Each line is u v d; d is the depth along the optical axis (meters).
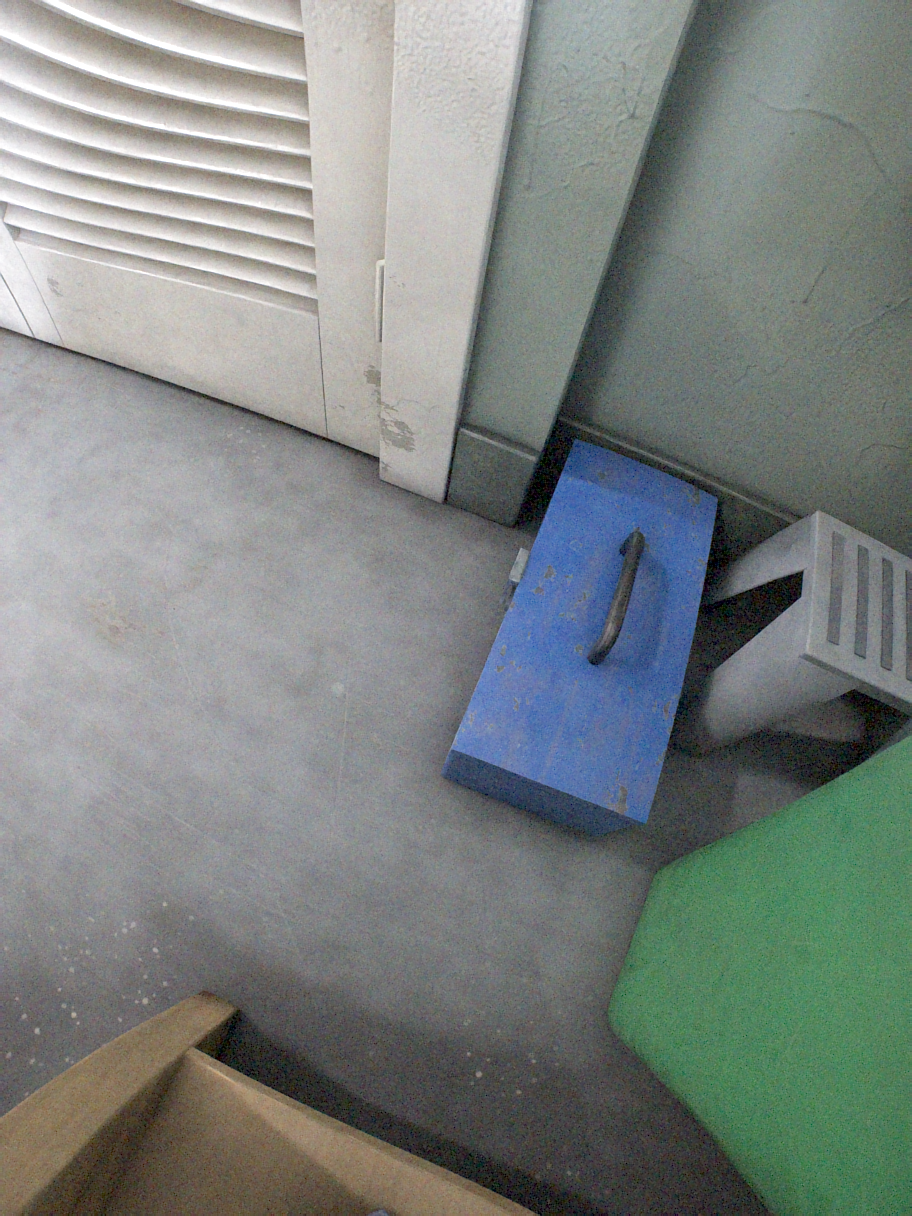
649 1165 0.426
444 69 0.314
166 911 0.490
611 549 0.573
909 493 0.522
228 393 0.742
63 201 0.562
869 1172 0.177
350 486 0.729
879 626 0.456
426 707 0.613
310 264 0.530
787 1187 0.204
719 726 0.553
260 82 0.395
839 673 0.438
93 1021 0.434
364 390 0.645
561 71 0.307
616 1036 0.476
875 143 0.320
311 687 0.610
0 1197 0.179
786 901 0.293
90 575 0.638
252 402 0.740
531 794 0.507
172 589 0.642
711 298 0.465
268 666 0.615
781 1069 0.228
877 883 0.224
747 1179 0.236
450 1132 0.426
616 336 0.541
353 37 0.331
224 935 0.488
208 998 0.441
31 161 0.537
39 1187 0.185
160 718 0.575
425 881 0.533
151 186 0.494
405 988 0.485
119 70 0.411
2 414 0.737
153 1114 0.295
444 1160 0.415
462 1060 0.457
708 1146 0.435
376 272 0.491
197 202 0.514
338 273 0.520
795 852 0.309
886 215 0.347
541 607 0.538
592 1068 0.461
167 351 0.713
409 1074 0.447
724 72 0.321
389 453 0.686
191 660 0.608
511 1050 0.465
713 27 0.307
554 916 0.528
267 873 0.520
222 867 0.517
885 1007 0.190
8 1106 0.402
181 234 0.546
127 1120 0.248
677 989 0.370
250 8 0.342
